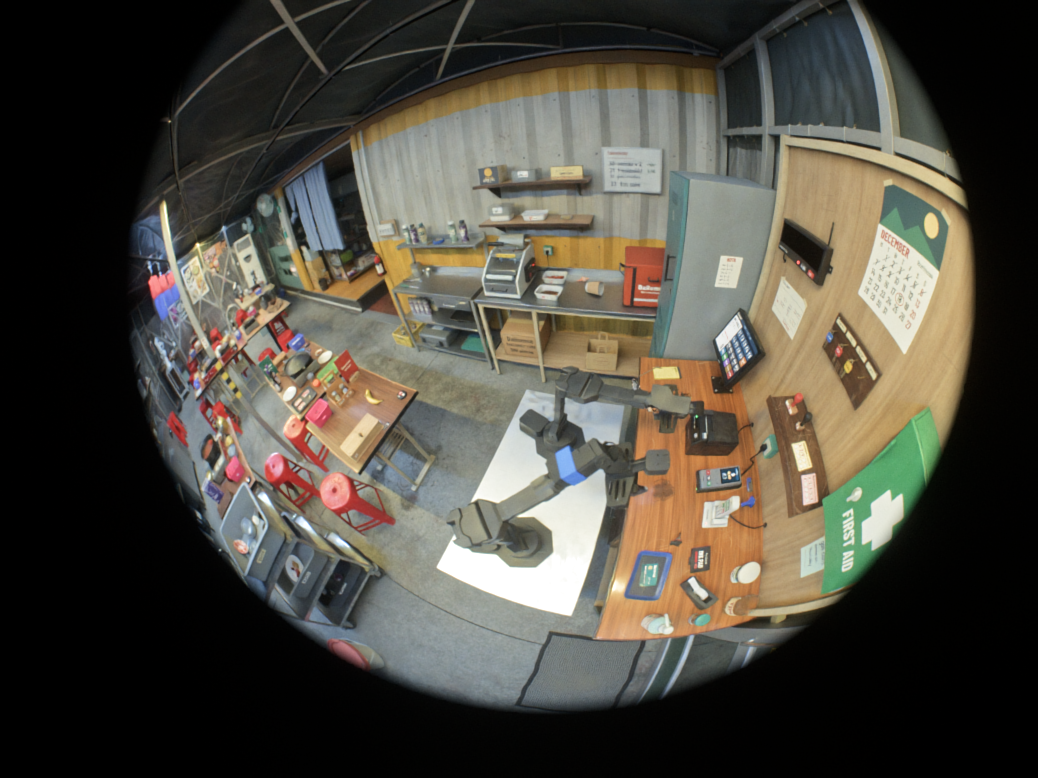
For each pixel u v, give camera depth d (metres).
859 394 0.275
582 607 0.687
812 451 0.372
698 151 1.529
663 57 1.213
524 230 2.212
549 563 0.534
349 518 0.985
